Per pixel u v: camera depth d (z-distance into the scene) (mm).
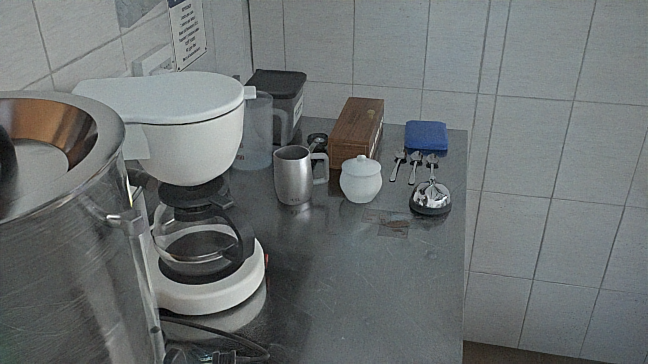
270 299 908
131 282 511
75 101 549
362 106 1390
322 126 1467
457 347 819
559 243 1772
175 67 1231
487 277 1893
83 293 450
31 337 427
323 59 1650
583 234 1739
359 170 1113
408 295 914
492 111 1616
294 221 1096
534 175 1681
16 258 396
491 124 1637
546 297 1880
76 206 424
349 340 832
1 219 375
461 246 1025
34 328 426
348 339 833
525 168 1676
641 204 1653
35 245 403
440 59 1576
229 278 884
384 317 872
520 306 1920
